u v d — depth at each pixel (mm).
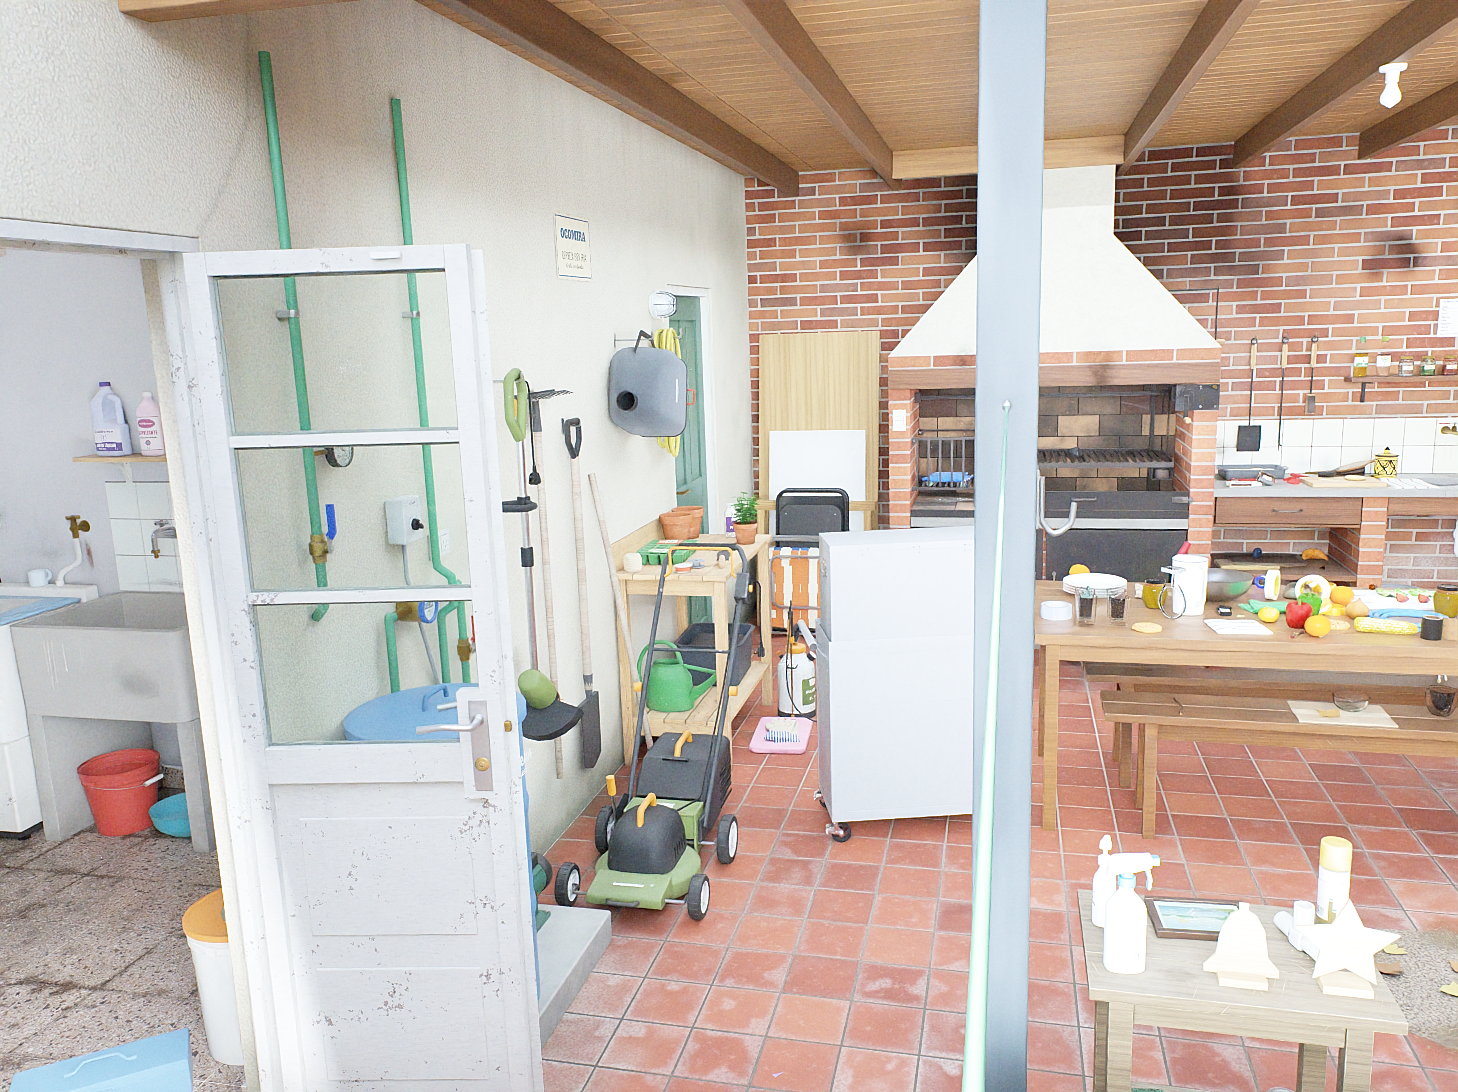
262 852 2463
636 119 4910
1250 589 4445
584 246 4321
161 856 4131
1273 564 6180
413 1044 2555
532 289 3867
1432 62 4363
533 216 3868
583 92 4303
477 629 2342
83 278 4399
